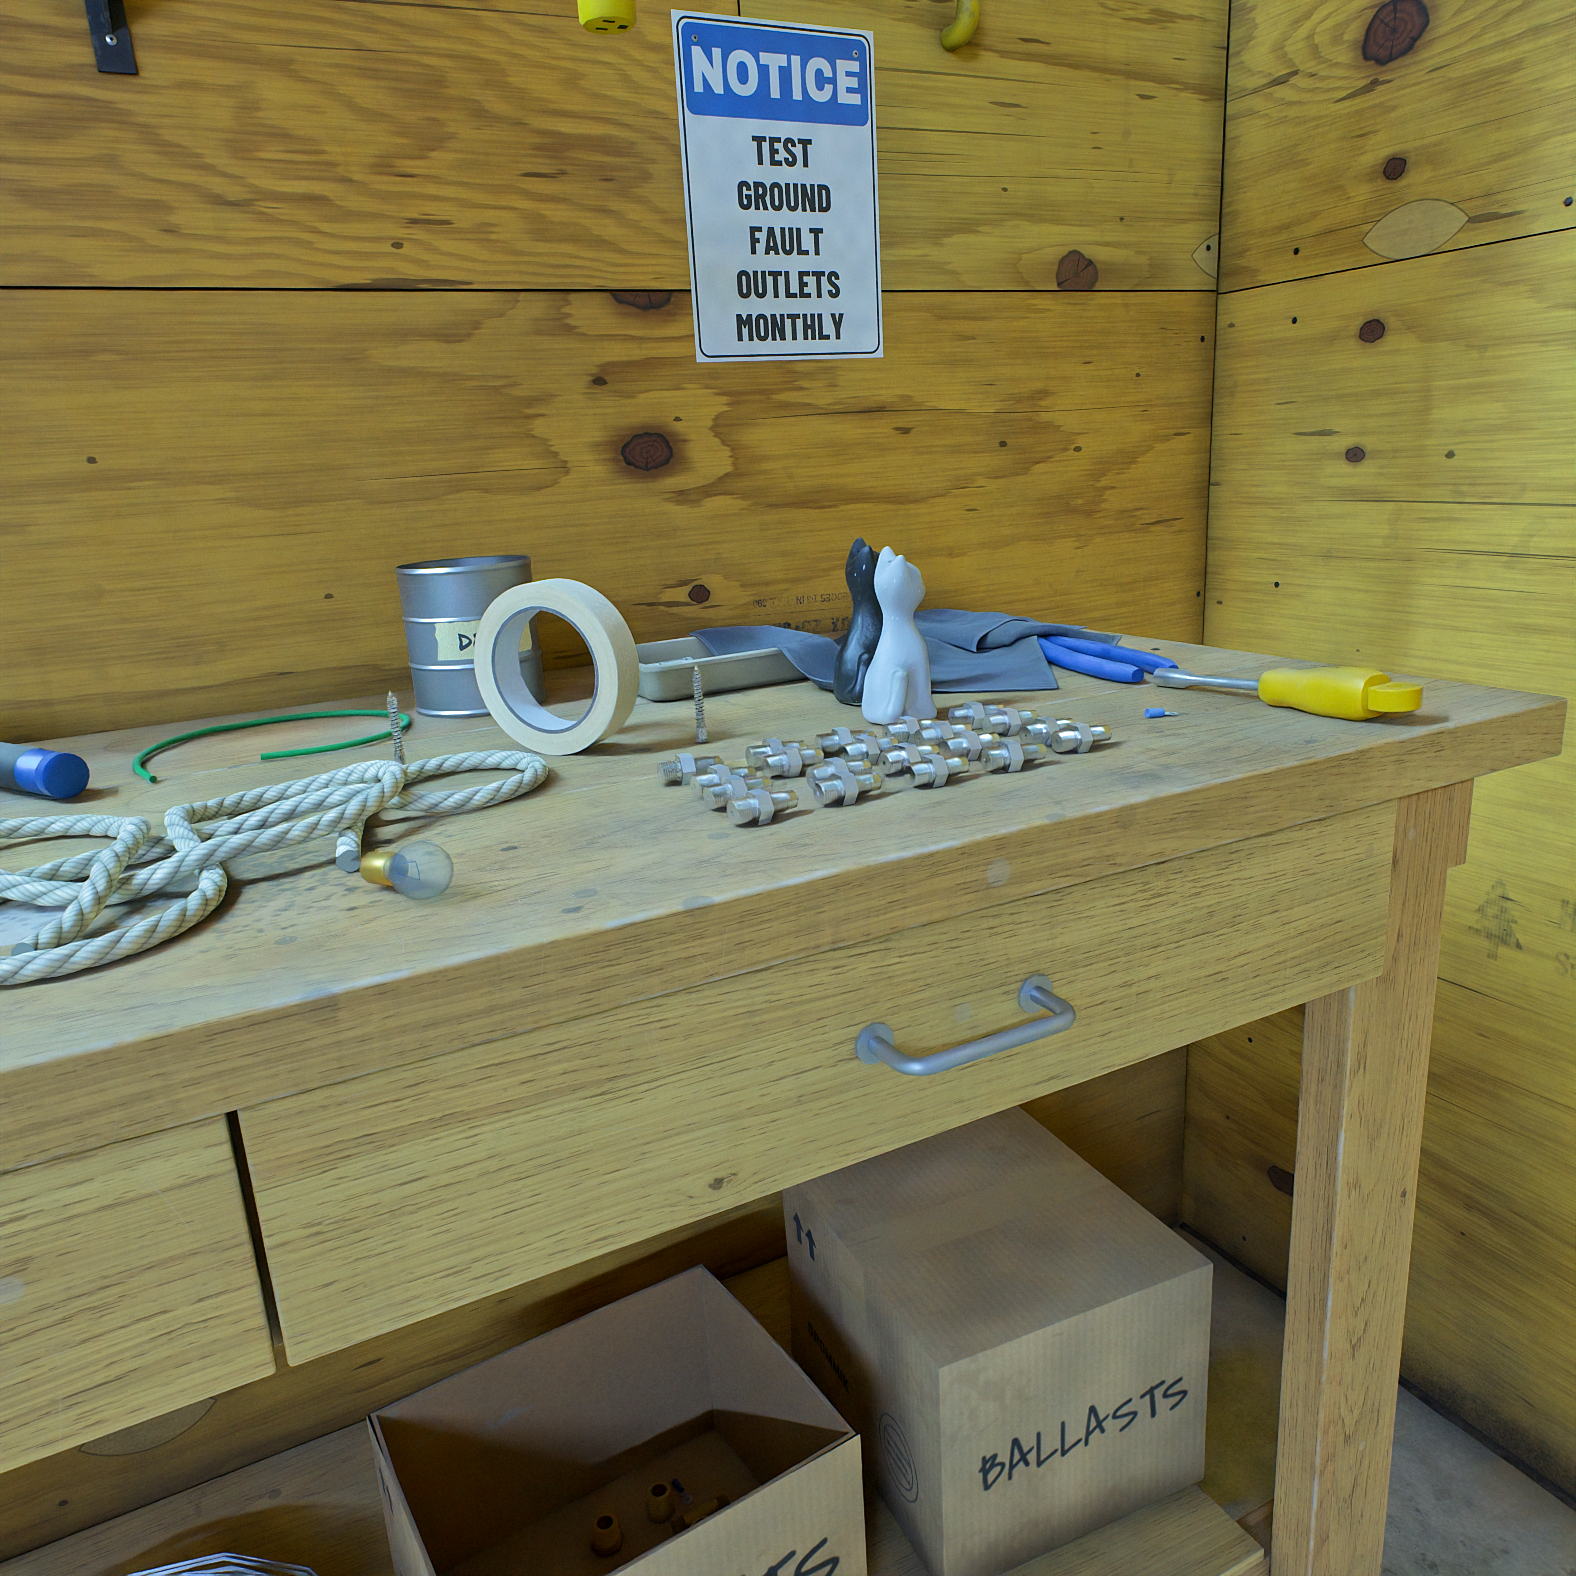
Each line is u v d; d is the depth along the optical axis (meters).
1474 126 1.070
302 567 0.973
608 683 0.730
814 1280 1.115
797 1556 0.869
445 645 0.881
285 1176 0.470
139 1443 1.070
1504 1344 1.257
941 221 1.168
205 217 0.891
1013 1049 0.635
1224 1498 1.249
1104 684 0.872
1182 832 0.616
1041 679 0.894
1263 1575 0.979
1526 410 1.071
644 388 1.070
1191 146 1.284
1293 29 1.208
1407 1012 0.836
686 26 1.018
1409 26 1.105
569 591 0.727
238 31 0.876
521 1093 0.509
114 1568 1.019
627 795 0.660
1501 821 1.158
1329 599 1.284
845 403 1.163
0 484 0.870
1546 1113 1.170
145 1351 0.460
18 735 0.909
